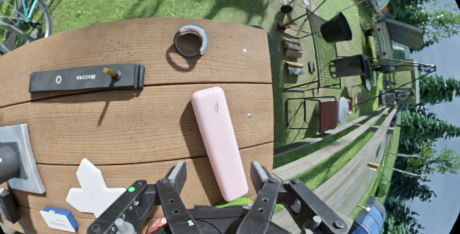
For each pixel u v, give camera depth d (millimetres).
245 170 242
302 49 1392
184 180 120
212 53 208
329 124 1001
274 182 89
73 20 537
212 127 184
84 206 123
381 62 2300
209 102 181
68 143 125
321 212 52
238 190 205
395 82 4146
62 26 496
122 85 150
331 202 398
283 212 421
